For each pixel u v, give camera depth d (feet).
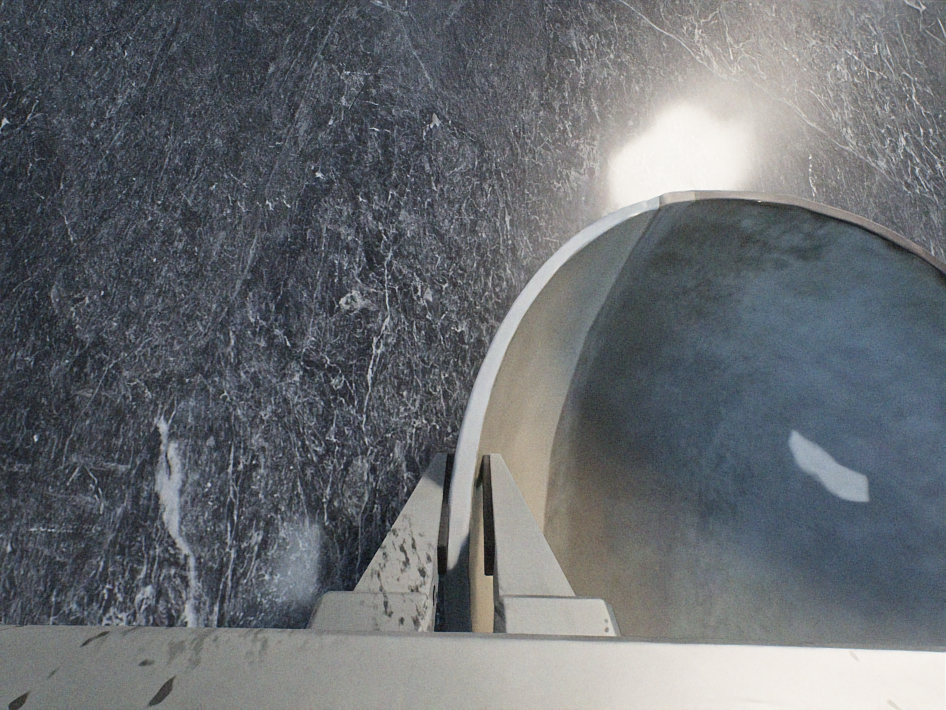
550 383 0.544
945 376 0.543
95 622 0.483
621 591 0.554
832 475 0.621
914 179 0.988
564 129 0.853
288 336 0.624
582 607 0.204
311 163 0.726
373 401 0.615
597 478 0.599
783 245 0.537
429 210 0.737
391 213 0.722
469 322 0.681
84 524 0.511
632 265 0.524
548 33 0.937
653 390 0.648
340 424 0.597
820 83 1.046
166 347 0.591
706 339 0.636
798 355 0.622
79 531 0.508
